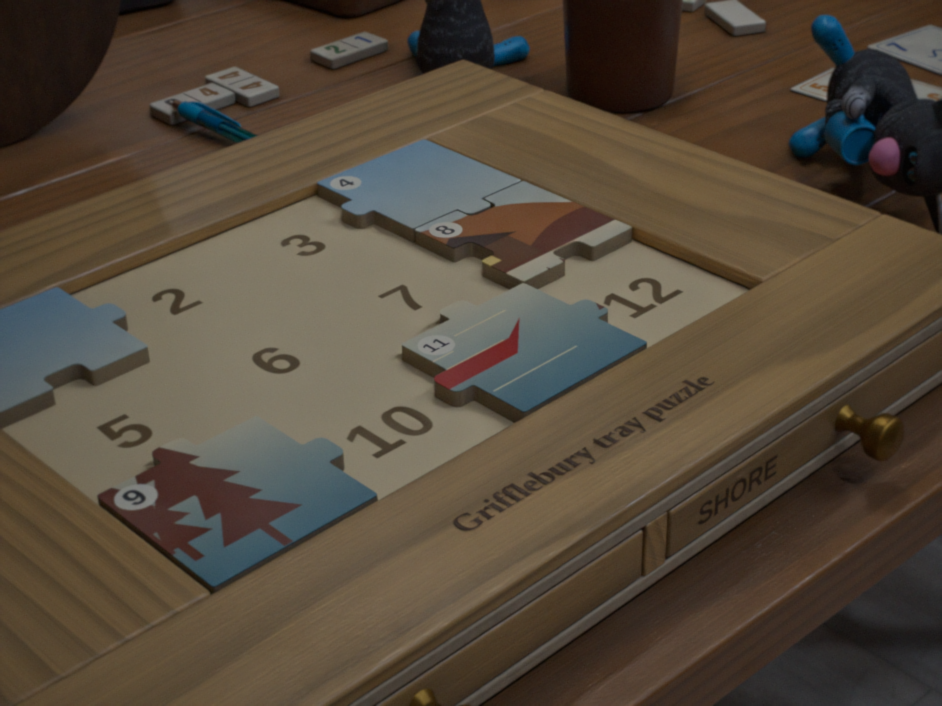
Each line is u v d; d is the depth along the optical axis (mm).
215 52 1068
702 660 560
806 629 606
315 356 658
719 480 592
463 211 751
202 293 706
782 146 920
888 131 809
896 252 707
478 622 517
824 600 607
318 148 816
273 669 489
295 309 692
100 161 924
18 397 623
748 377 623
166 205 764
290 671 488
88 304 700
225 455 586
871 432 625
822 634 1656
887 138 809
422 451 599
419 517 552
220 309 693
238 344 668
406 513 554
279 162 803
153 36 1097
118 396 636
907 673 1604
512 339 651
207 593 521
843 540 612
